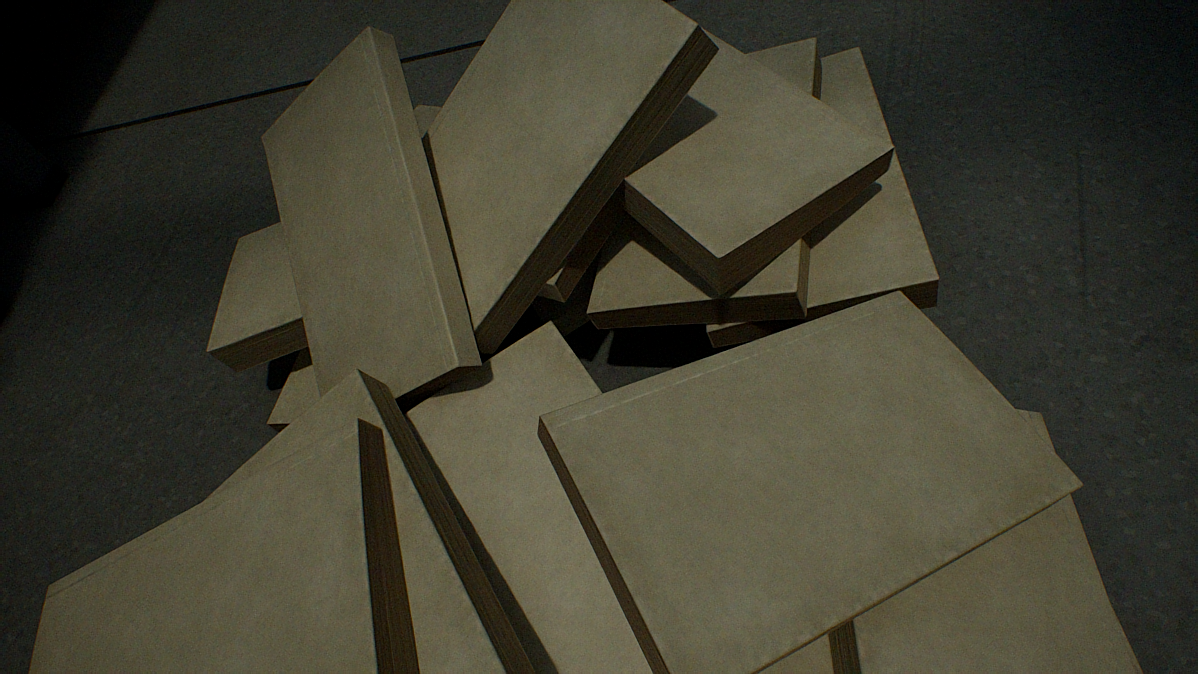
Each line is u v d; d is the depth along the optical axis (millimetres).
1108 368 354
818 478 248
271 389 458
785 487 244
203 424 453
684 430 253
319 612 246
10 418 491
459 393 335
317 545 260
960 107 477
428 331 318
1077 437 338
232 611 263
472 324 328
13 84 787
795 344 287
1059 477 263
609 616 292
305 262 375
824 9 568
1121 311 370
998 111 468
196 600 273
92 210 615
